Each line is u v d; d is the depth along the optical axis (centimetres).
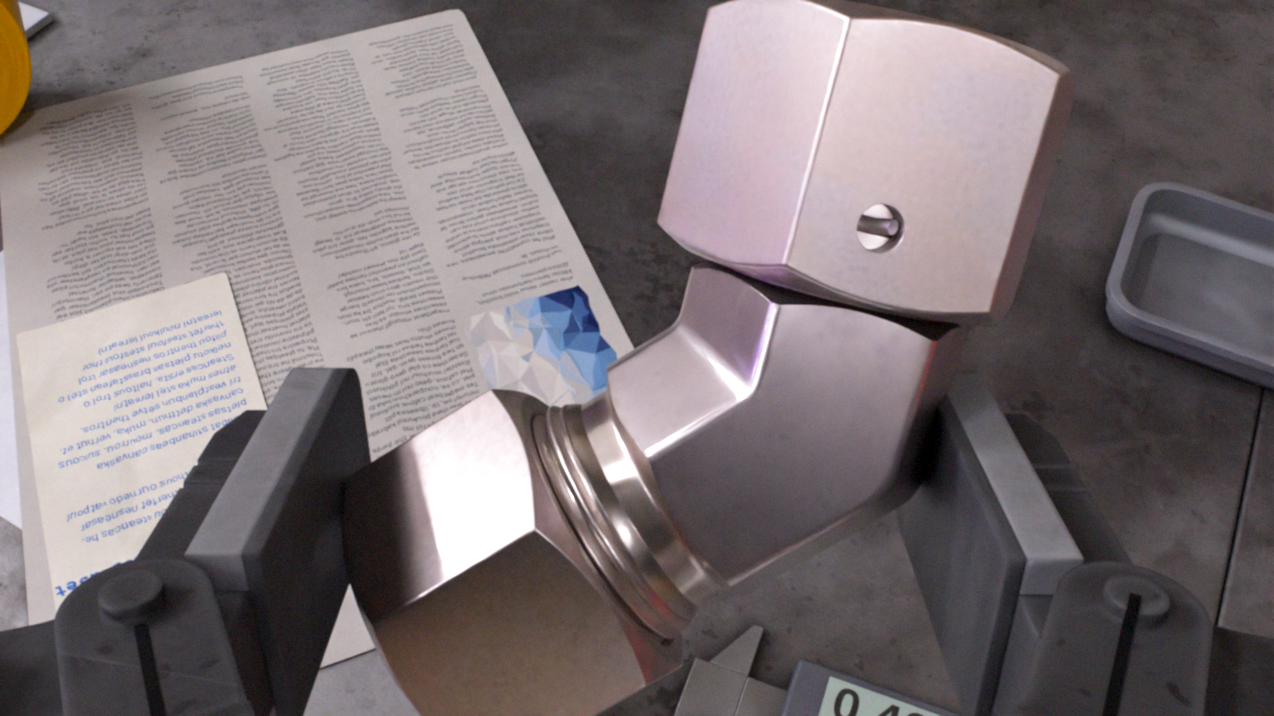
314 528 11.1
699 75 11.2
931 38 9.7
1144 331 38.3
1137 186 44.1
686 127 11.3
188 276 41.1
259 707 9.9
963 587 10.8
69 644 8.3
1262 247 41.4
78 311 40.0
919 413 11.0
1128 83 48.0
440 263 41.5
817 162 9.9
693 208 11.2
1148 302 40.2
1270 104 47.2
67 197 43.7
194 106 47.1
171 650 8.3
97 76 48.4
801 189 9.9
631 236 42.4
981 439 11.1
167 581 9.0
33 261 41.6
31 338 39.1
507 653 10.9
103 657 8.2
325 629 11.5
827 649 32.2
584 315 39.9
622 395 11.6
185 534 10.3
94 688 7.9
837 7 9.8
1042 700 7.9
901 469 11.1
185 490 11.0
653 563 11.2
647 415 11.2
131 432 36.7
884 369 10.7
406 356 38.8
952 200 10.0
